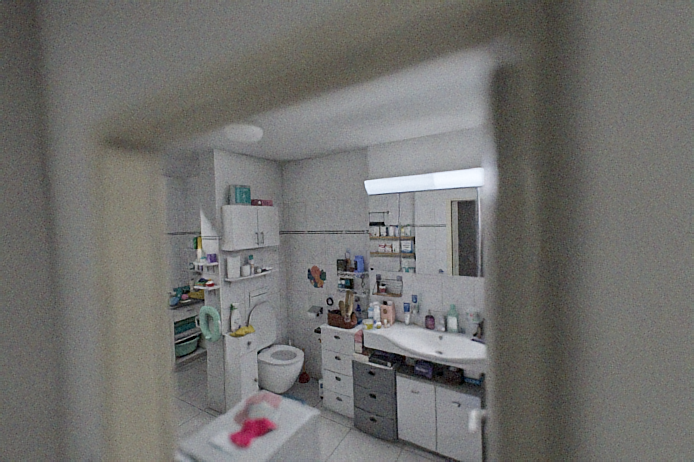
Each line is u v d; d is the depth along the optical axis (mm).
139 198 740
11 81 842
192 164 3401
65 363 875
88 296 773
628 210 191
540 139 251
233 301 2846
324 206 3161
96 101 697
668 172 182
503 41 342
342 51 349
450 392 2130
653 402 190
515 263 265
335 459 2214
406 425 2315
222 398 2772
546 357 256
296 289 3416
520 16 255
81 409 826
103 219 687
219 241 2720
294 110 1831
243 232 2749
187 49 512
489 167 402
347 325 2671
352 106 1795
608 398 201
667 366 186
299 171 3324
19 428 849
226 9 457
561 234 247
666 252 184
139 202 740
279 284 3387
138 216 737
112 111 661
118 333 700
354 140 2570
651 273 187
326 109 1830
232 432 1346
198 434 1347
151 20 564
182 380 3401
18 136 850
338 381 2693
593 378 204
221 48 467
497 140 396
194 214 4361
